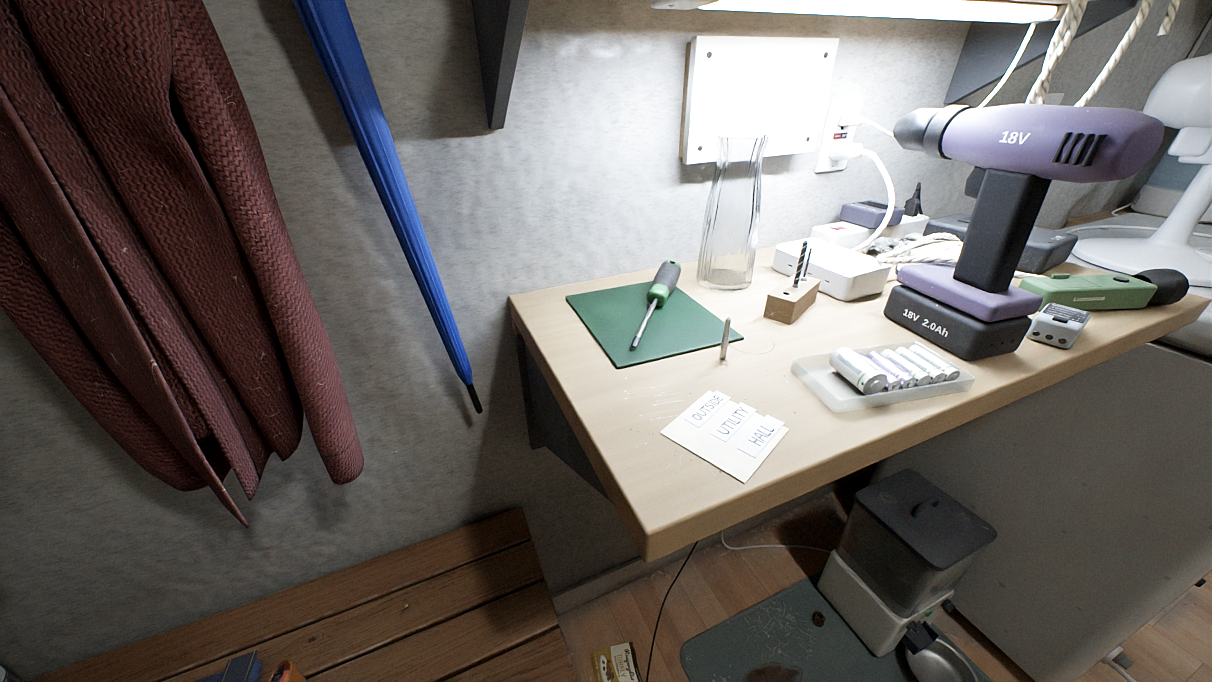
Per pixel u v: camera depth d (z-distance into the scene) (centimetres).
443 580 69.6
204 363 39.4
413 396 64.1
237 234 35.7
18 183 30.0
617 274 68.2
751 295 60.7
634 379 44.1
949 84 77.1
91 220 30.5
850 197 80.6
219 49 38.3
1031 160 38.2
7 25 26.9
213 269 37.2
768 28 59.2
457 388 66.4
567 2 48.6
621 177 60.9
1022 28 66.9
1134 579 72.2
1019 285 56.8
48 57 27.3
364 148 43.4
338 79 39.8
